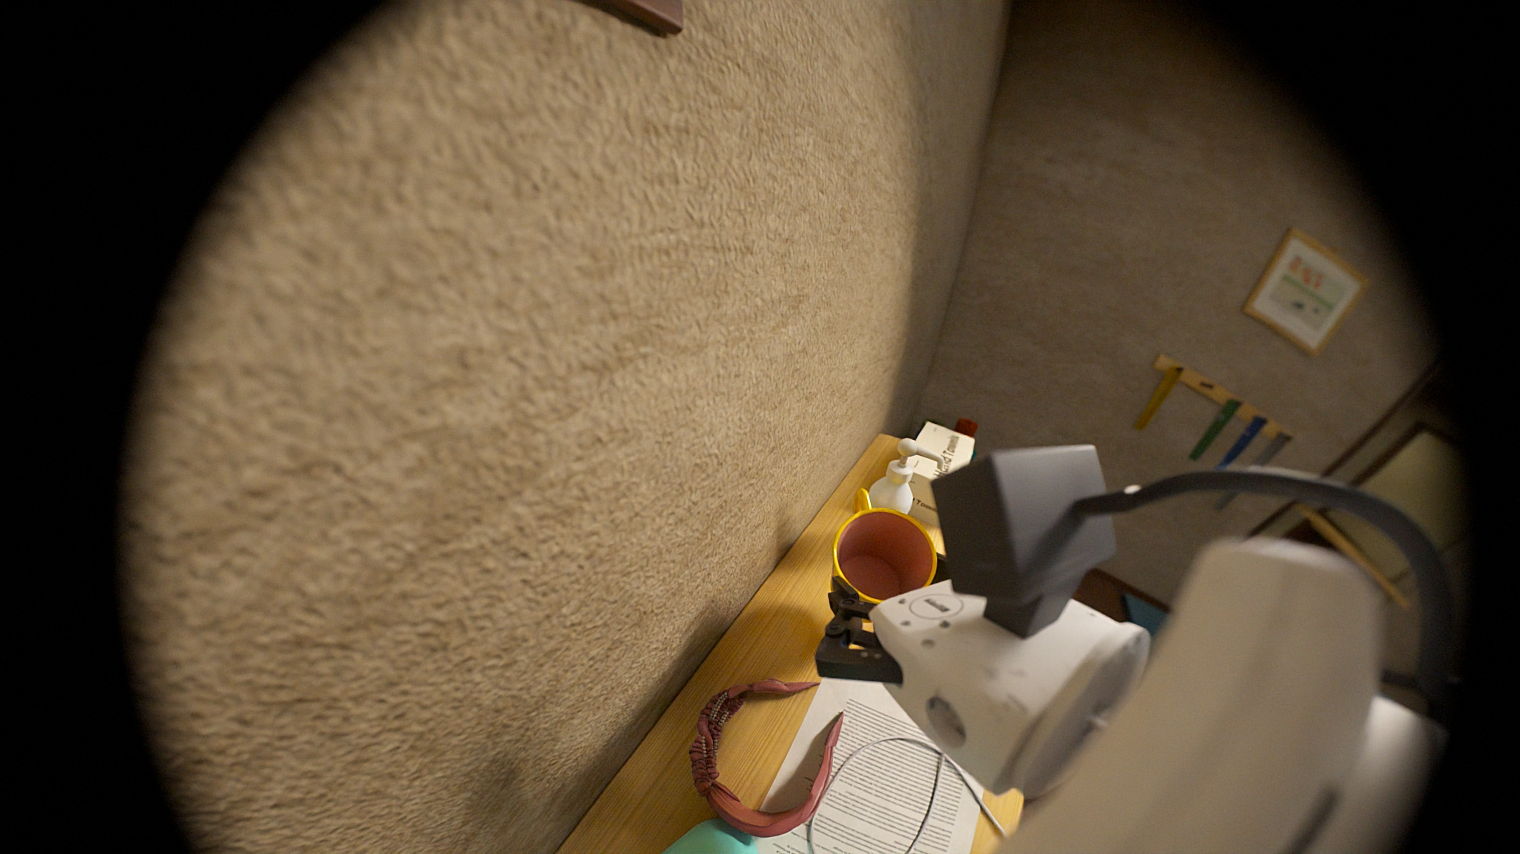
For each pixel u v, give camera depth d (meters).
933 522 0.441
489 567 0.081
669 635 0.219
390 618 0.050
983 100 0.275
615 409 0.106
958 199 0.445
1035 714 0.059
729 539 0.246
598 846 0.163
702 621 0.262
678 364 0.123
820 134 0.099
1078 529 0.070
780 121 0.078
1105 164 0.329
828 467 0.416
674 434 0.143
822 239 0.160
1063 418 0.991
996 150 0.469
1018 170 0.484
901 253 0.298
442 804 0.068
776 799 0.207
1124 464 0.922
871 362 0.387
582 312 0.074
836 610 0.188
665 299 0.098
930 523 0.446
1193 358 0.518
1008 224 0.632
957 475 0.081
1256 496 0.548
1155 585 1.104
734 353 0.152
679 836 0.180
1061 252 0.600
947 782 0.212
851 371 0.332
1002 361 0.999
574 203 0.050
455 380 0.051
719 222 0.095
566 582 0.117
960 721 0.083
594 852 0.158
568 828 0.165
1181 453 0.722
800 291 0.172
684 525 0.184
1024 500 0.067
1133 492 0.053
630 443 0.121
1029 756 0.058
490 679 0.090
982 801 0.194
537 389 0.074
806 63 0.060
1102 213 0.437
